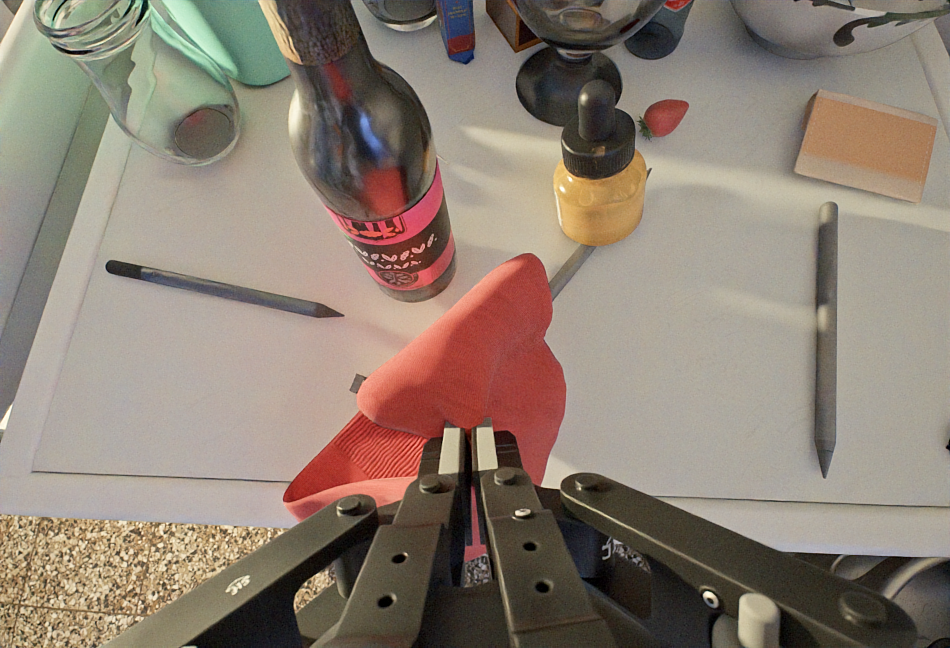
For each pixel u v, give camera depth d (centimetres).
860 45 25.4
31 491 24.4
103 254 28.8
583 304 25.8
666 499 22.5
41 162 31.4
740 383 24.0
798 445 22.9
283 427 24.8
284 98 31.7
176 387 25.9
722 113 29.1
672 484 22.7
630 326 25.3
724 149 28.3
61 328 27.2
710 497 22.4
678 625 7.8
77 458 25.0
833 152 26.5
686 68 30.4
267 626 7.8
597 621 5.5
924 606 53.2
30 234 30.7
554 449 23.6
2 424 58.7
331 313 25.9
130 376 26.2
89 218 29.5
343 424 24.6
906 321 24.4
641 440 23.4
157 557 105.4
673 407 23.8
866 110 26.6
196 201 29.6
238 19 27.1
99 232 29.2
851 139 26.5
